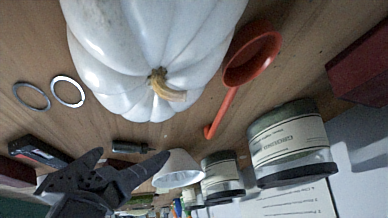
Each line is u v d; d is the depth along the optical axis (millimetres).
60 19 92
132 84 90
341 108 191
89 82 93
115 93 96
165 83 96
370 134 181
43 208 3856
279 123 177
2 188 2365
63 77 126
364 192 193
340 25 105
